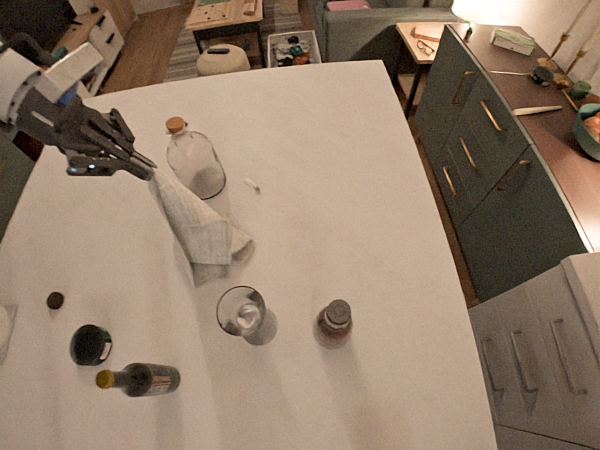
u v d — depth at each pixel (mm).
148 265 631
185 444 458
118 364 532
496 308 816
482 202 1116
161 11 3171
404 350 507
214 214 438
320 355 517
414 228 621
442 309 535
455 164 1298
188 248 543
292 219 657
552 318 588
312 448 444
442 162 1423
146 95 940
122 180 761
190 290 596
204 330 554
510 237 959
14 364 538
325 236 630
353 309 551
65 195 758
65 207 736
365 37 1739
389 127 769
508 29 1086
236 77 935
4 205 1403
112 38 2477
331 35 1722
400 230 622
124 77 2553
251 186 696
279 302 570
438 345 504
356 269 589
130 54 2770
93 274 631
